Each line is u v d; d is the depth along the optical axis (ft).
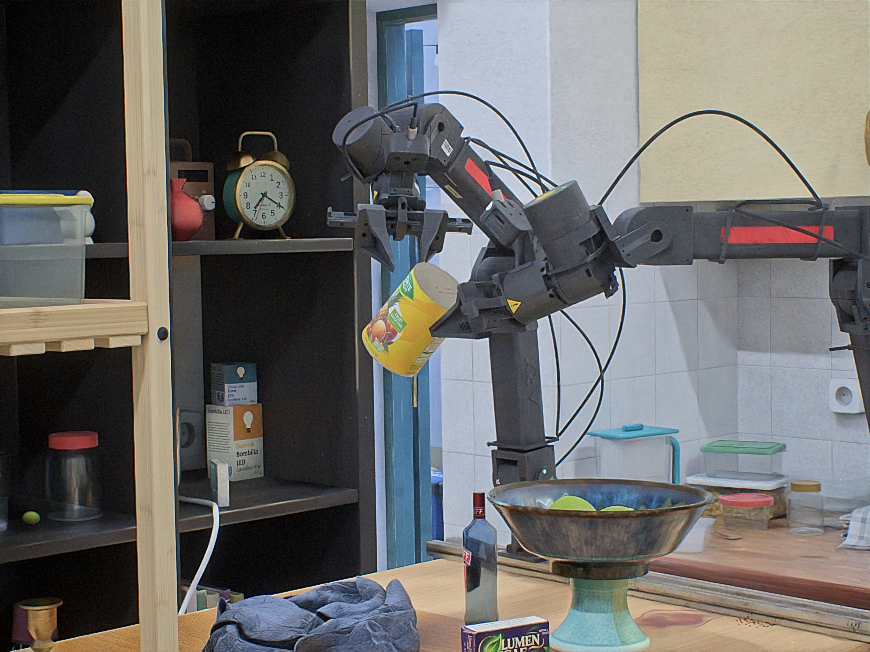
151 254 3.574
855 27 10.077
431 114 6.724
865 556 10.092
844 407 11.428
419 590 7.072
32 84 7.696
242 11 8.218
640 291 11.334
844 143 10.171
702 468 11.894
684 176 11.015
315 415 8.108
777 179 10.517
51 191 7.180
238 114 8.398
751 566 9.858
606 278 5.672
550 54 10.634
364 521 7.944
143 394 3.608
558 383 7.302
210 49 8.527
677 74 11.011
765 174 10.577
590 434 10.753
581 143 10.874
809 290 11.708
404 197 6.447
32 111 7.708
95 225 7.401
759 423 12.057
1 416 7.869
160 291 3.591
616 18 11.091
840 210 5.743
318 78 7.963
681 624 6.383
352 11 7.798
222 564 8.685
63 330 3.413
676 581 6.869
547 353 10.741
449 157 6.807
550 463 7.322
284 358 8.248
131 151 3.590
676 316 11.627
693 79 10.924
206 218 8.161
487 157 11.034
